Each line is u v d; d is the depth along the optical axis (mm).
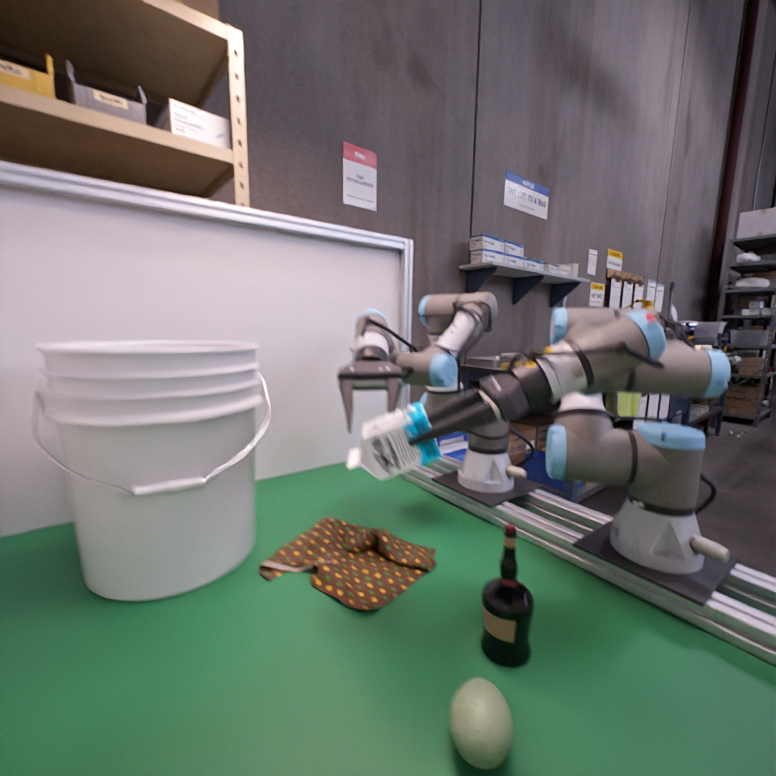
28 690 430
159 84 1184
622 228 3525
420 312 916
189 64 1091
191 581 591
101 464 525
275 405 1024
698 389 504
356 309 1132
